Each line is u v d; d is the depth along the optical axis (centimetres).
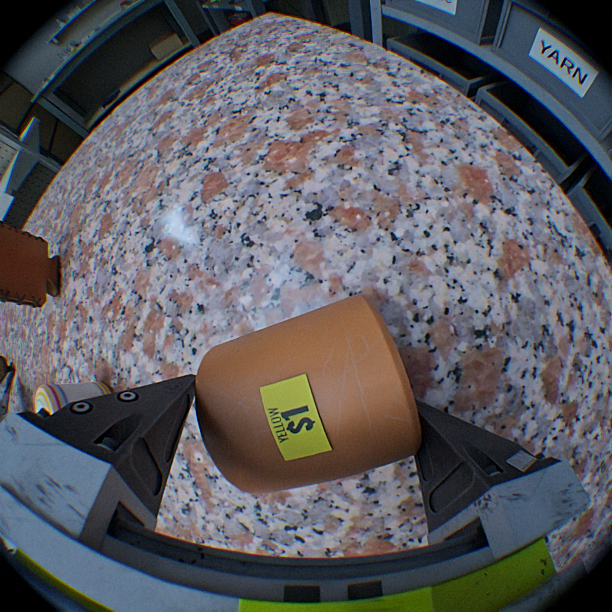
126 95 166.4
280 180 18.9
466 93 38.7
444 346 14.9
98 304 21.5
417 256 16.0
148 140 24.1
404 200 16.7
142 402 7.3
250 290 18.0
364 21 43.8
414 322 15.5
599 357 11.5
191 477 17.0
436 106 17.2
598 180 38.5
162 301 19.6
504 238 14.8
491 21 18.9
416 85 17.9
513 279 14.3
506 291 14.4
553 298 13.4
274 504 15.5
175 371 18.4
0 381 23.3
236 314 18.0
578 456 10.7
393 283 16.1
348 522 14.3
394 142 17.5
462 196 15.8
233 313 18.0
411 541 13.0
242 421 8.6
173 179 21.6
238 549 15.3
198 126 22.3
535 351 13.3
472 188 15.7
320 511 14.8
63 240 25.6
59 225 26.7
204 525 16.2
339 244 17.2
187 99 24.1
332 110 19.1
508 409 13.2
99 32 69.2
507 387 13.5
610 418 10.2
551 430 12.0
